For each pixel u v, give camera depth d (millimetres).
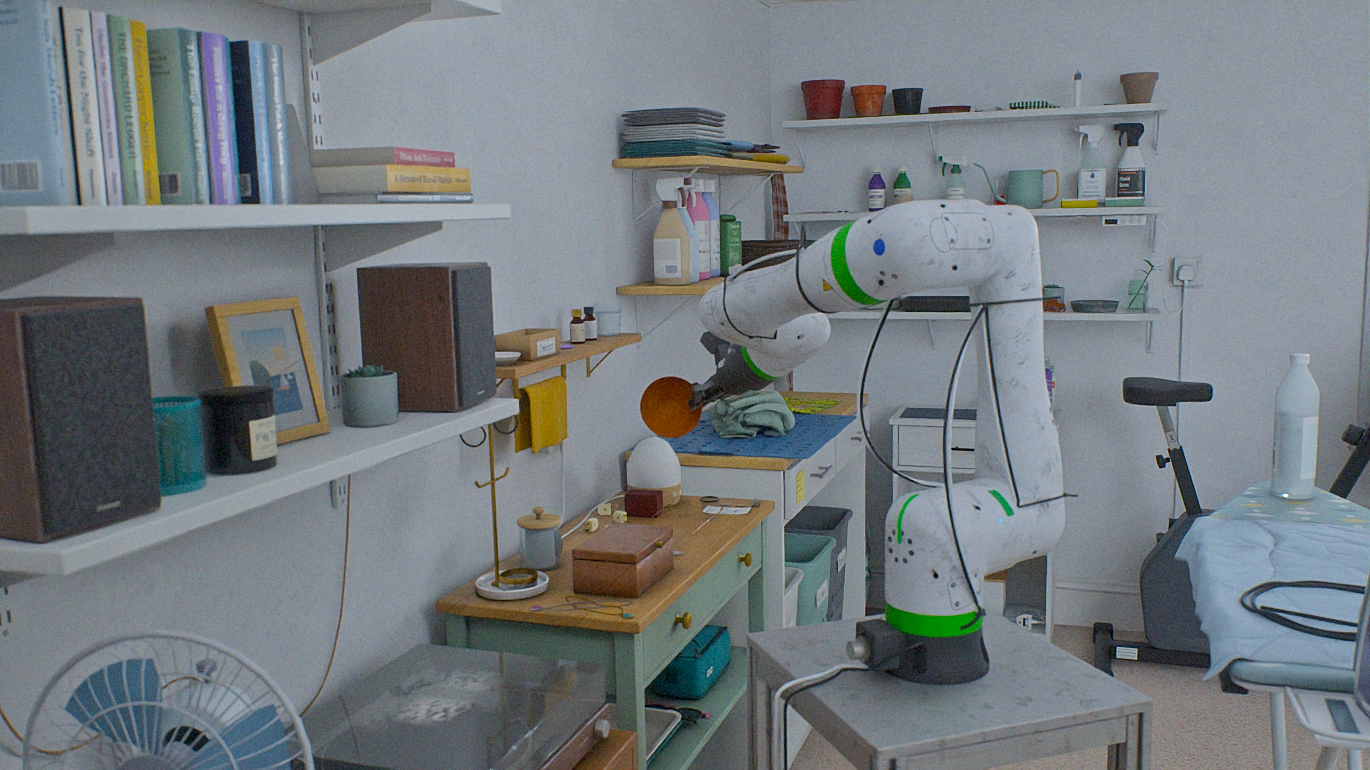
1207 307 3833
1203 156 3773
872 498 4304
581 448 2774
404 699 1765
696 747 2312
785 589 3034
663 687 2536
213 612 1636
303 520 1815
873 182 4054
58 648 1394
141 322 1183
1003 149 3976
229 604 1666
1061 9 3852
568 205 2671
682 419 2310
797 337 2014
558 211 2624
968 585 1620
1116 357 3950
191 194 1351
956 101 4005
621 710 2024
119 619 1479
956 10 3962
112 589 1467
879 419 4253
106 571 1458
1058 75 3884
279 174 1487
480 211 1777
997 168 3991
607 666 2032
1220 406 3863
